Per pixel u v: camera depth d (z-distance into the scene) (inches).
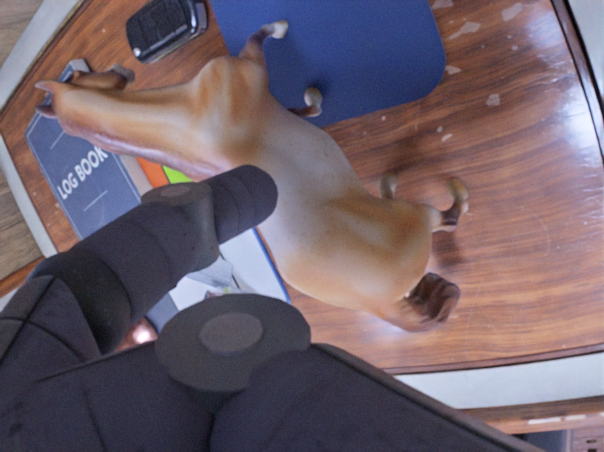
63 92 6.45
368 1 9.14
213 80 6.93
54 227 20.56
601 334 9.67
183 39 11.37
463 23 8.48
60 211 19.56
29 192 20.57
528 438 24.62
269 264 14.09
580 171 8.52
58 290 2.61
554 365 10.72
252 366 1.99
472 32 8.47
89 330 2.57
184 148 6.56
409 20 8.91
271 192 5.09
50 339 2.21
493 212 9.97
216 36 11.51
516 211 9.67
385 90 9.90
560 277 9.72
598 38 7.18
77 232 18.11
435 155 10.10
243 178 4.89
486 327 11.34
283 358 2.00
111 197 15.71
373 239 6.46
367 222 6.53
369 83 10.01
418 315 7.42
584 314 9.73
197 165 6.65
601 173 8.28
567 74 7.84
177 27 11.19
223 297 2.54
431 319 7.67
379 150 10.75
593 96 7.72
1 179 21.41
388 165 10.80
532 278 10.12
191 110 6.67
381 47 9.49
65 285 2.71
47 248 22.02
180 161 6.57
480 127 9.30
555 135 8.51
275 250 7.11
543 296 10.15
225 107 6.74
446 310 8.22
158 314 18.71
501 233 10.08
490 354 11.62
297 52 10.51
